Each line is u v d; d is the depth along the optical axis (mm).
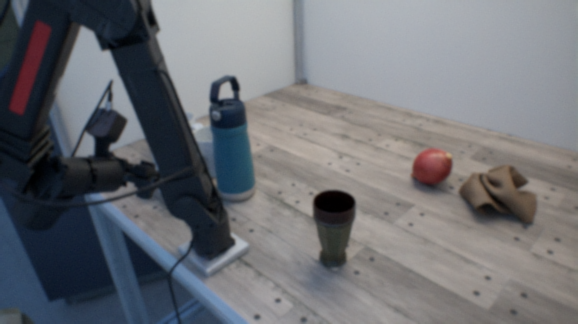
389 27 1095
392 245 649
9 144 510
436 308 535
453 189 781
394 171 851
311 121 1105
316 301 556
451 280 577
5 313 1217
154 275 1740
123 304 1149
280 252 647
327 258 613
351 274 597
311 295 566
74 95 904
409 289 567
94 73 919
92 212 993
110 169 613
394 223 698
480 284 568
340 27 1209
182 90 1097
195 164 551
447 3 963
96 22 437
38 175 568
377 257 626
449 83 1034
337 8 1191
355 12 1153
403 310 535
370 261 619
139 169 633
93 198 932
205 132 896
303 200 773
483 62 955
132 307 1137
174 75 1066
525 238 647
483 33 931
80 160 578
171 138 526
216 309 631
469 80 995
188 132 563
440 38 1007
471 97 1007
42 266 1498
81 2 426
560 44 832
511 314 520
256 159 928
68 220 1456
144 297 1676
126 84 488
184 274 641
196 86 1125
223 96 1203
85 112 933
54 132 1308
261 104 1239
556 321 507
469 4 929
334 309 543
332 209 614
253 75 1260
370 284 578
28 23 447
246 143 736
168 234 701
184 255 611
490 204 732
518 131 957
